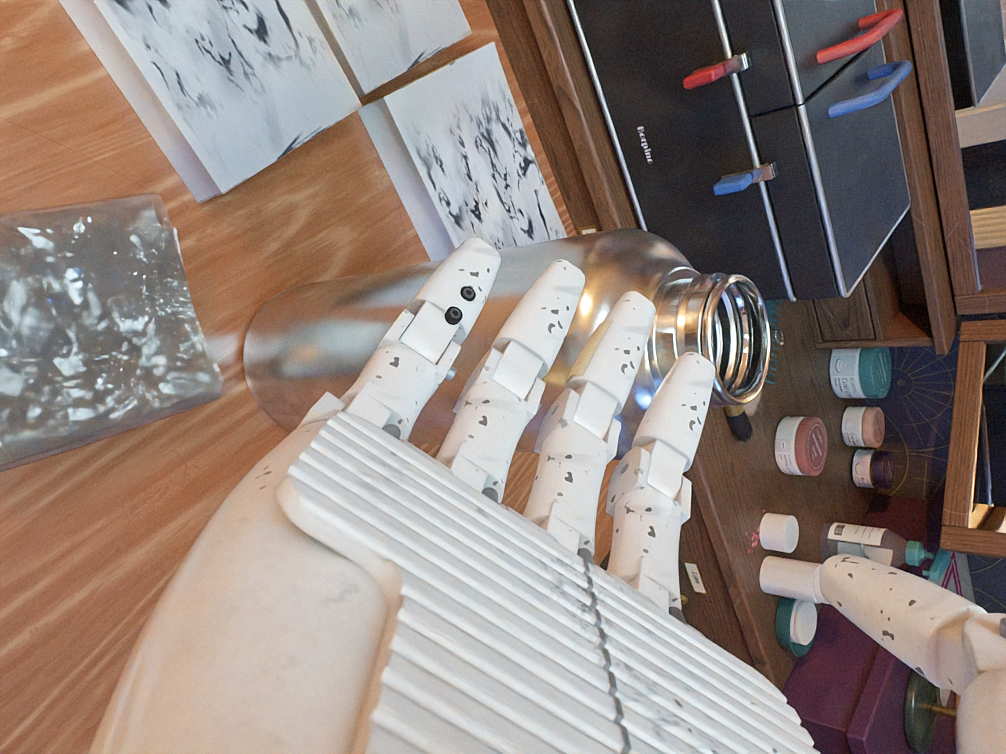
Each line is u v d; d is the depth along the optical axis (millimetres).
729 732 78
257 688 51
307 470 71
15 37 327
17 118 328
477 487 128
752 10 571
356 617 60
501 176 503
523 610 74
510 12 686
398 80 477
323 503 68
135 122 363
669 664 84
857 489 1178
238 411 400
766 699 94
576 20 660
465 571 73
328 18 408
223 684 51
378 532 69
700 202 685
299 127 394
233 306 398
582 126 692
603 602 89
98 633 351
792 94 587
